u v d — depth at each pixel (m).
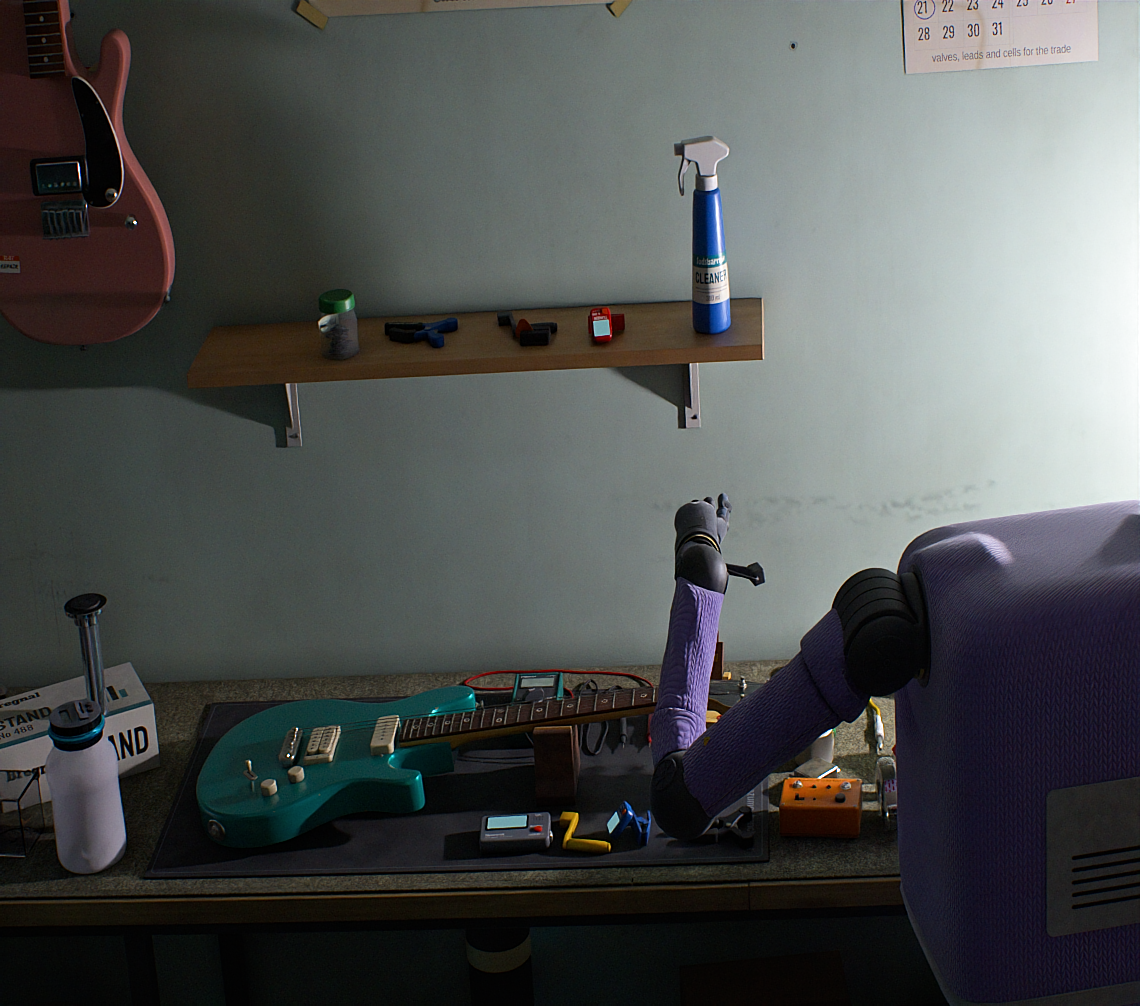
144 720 3.708
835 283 3.697
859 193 3.651
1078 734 2.766
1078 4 3.537
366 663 3.951
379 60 3.647
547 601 3.893
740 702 2.981
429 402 3.806
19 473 3.898
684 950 4.067
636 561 3.860
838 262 3.686
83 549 3.930
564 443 3.810
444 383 3.795
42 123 3.577
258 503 3.881
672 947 4.067
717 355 3.547
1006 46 3.564
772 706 2.934
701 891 3.340
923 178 3.636
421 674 3.941
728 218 3.679
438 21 3.622
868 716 3.704
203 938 4.133
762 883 3.334
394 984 4.131
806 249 3.684
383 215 3.720
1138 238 3.637
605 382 3.774
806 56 3.595
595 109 3.644
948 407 3.742
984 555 2.885
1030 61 3.568
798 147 3.637
